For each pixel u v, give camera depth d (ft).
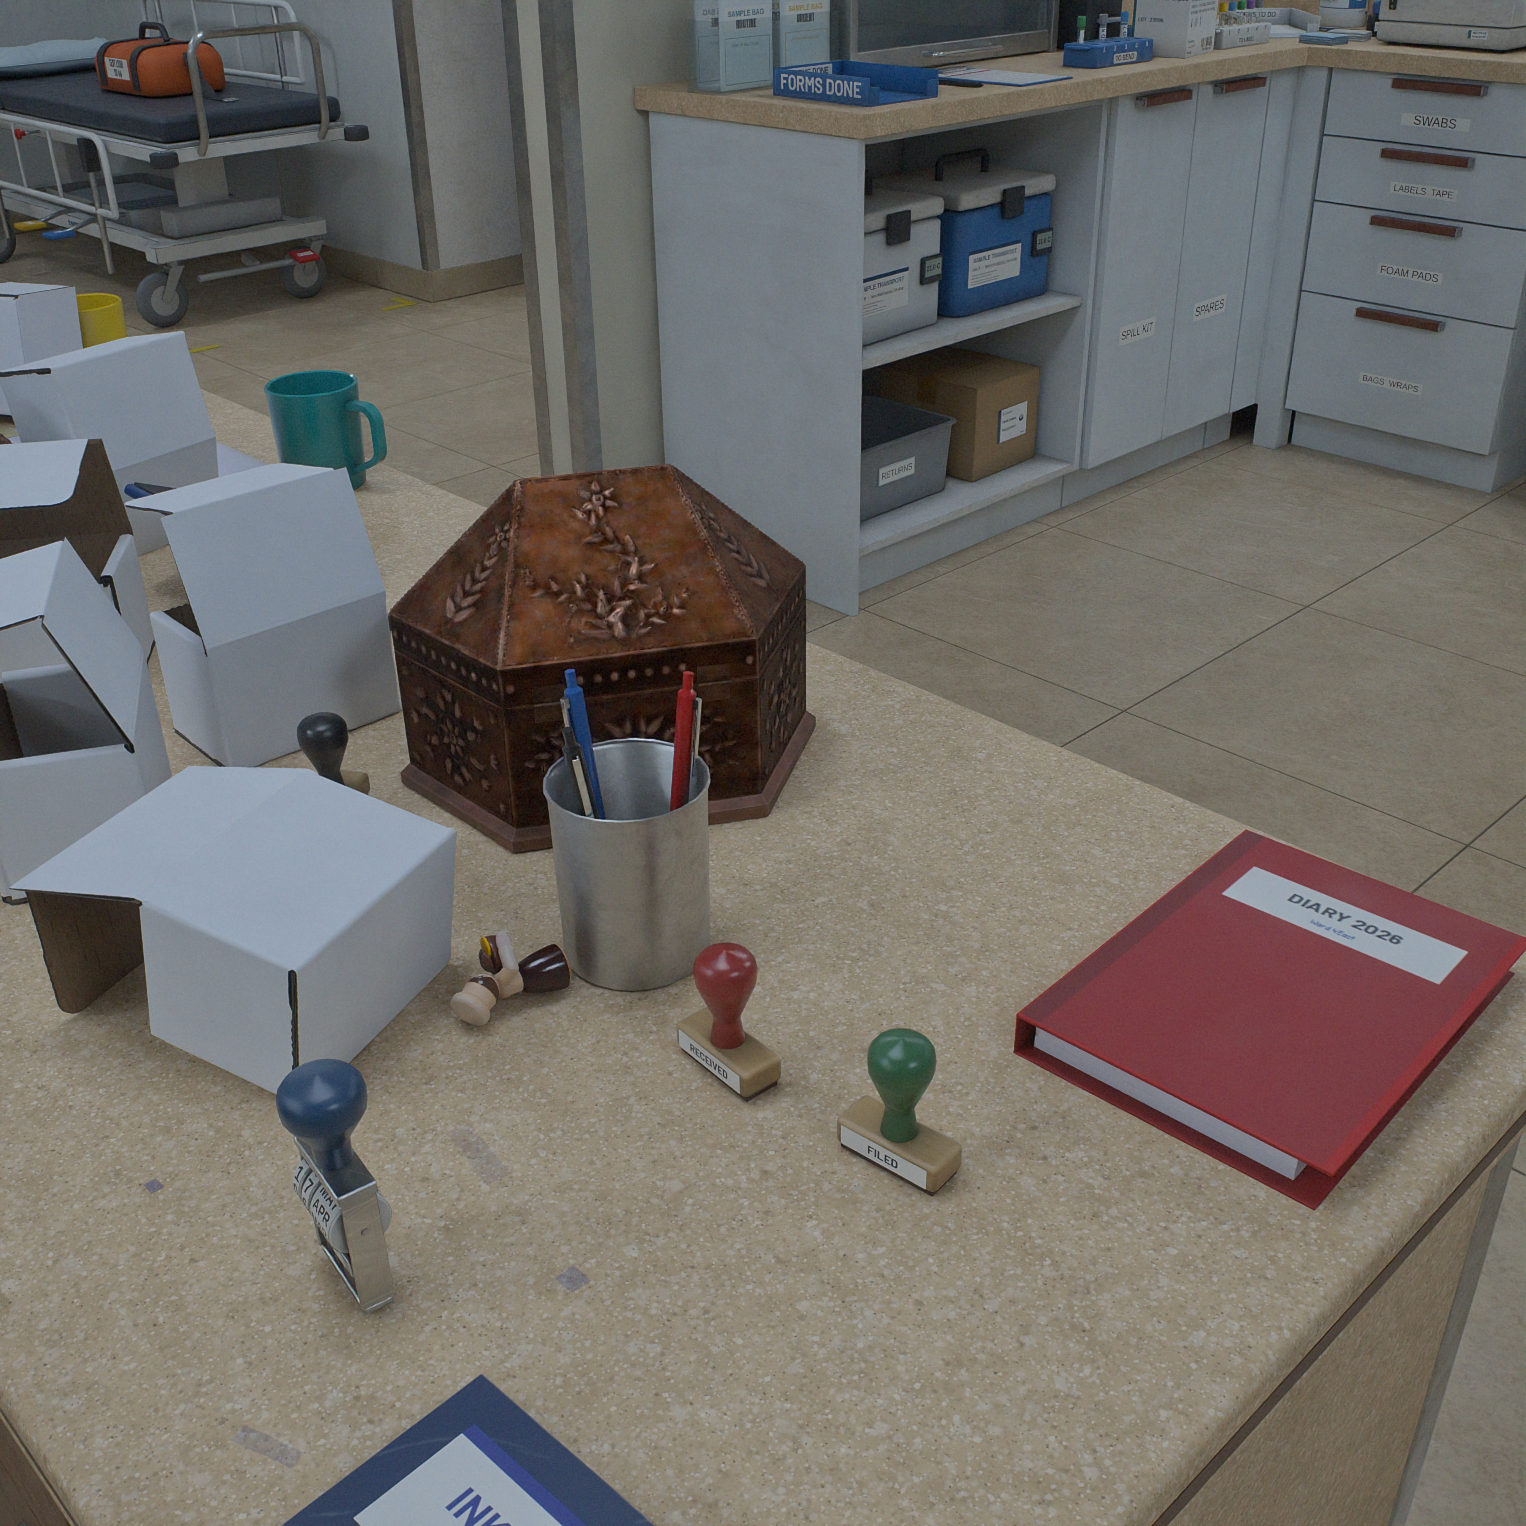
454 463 12.677
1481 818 7.828
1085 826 2.998
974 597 10.240
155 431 4.144
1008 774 3.170
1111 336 10.959
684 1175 2.222
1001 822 3.015
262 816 2.459
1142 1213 2.145
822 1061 2.427
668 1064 2.427
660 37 9.706
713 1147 2.269
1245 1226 2.121
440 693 2.966
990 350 11.471
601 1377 1.927
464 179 17.072
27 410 4.040
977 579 10.491
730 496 10.442
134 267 19.182
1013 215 10.218
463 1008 2.476
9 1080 2.415
